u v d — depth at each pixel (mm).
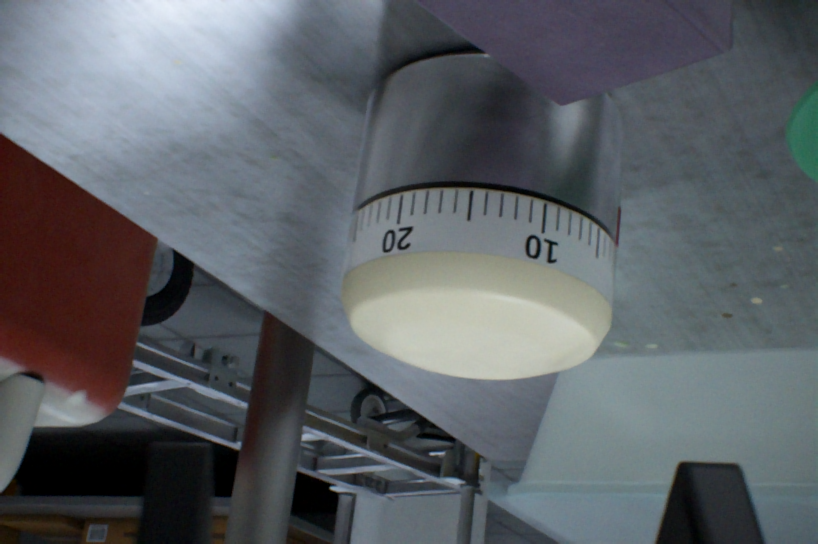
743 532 91
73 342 546
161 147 369
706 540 90
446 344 300
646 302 432
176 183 390
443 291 281
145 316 2344
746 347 460
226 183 386
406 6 289
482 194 285
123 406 2762
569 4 243
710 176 346
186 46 316
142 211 412
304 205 393
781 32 282
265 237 420
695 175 346
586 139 298
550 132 293
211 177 383
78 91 344
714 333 451
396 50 306
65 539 4509
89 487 4942
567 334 292
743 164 338
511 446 619
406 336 298
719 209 363
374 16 294
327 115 340
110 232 572
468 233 281
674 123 322
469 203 284
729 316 435
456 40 299
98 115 355
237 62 320
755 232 374
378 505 3412
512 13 248
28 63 334
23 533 4673
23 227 523
